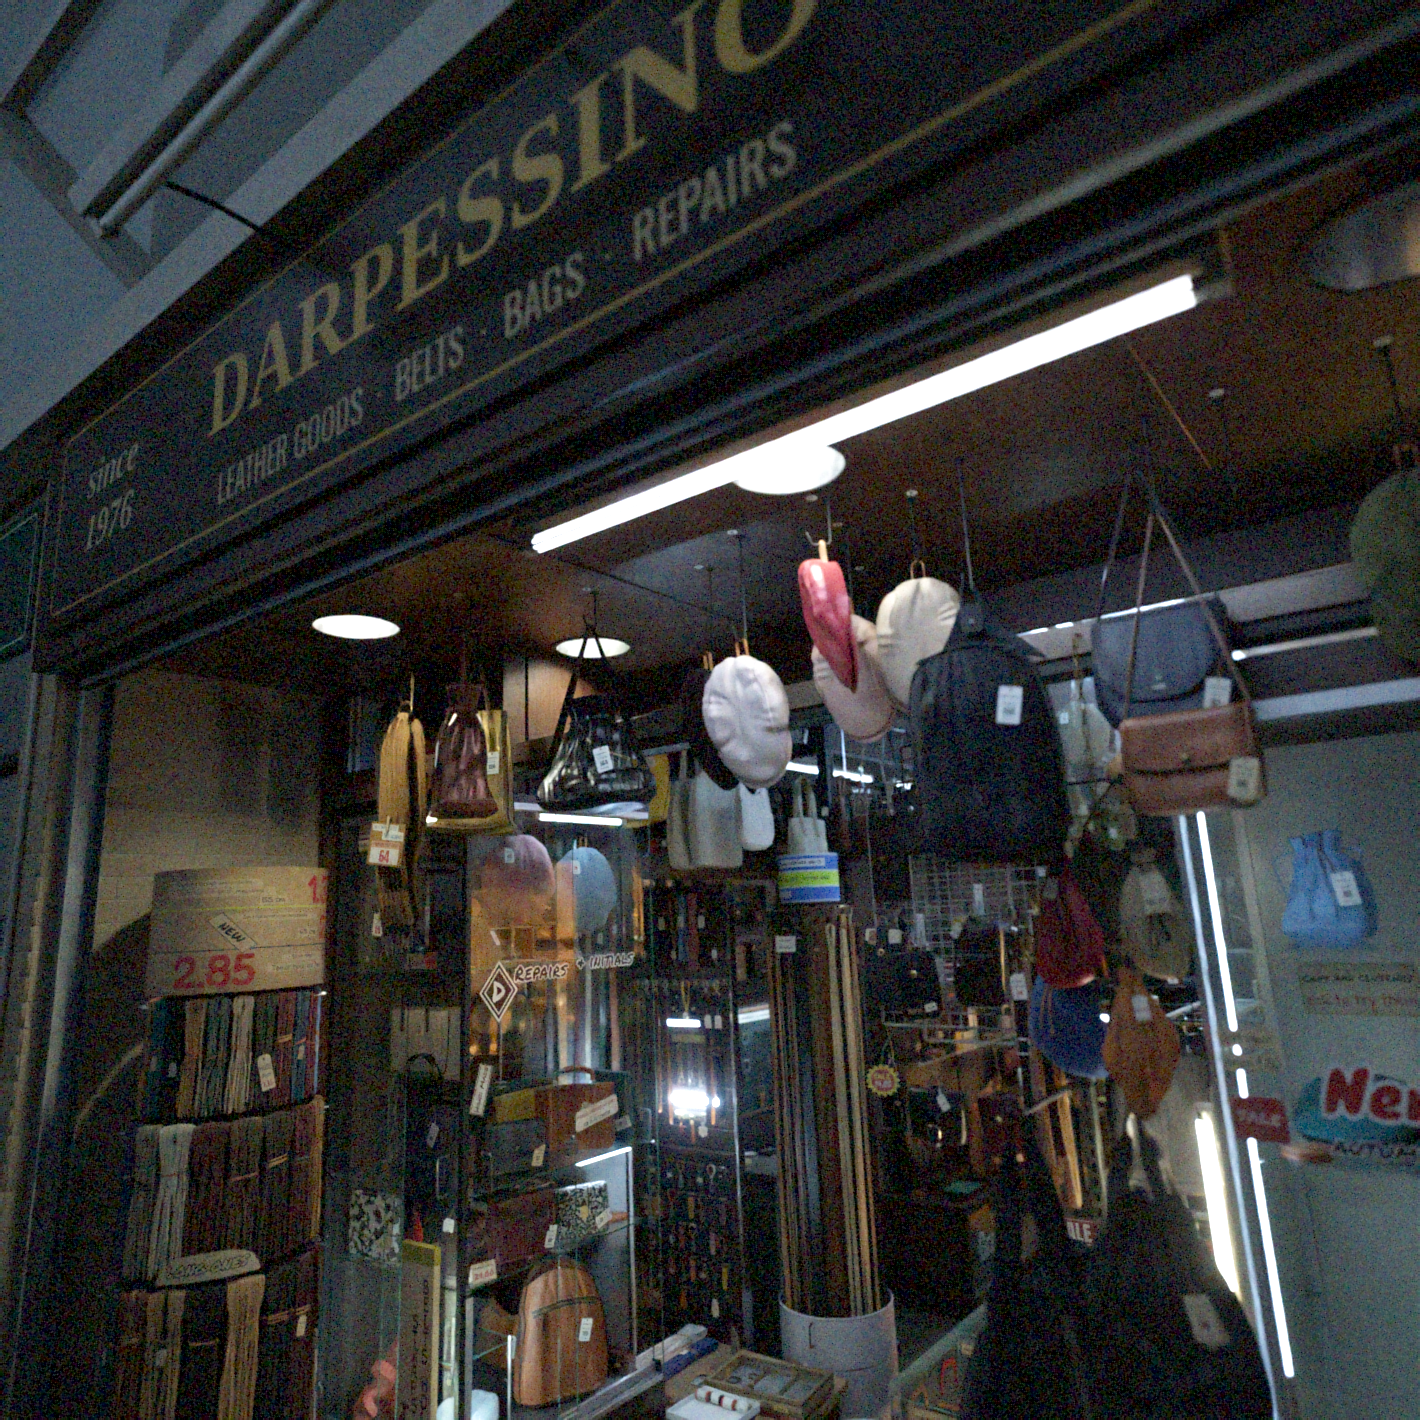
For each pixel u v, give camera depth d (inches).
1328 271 51.98
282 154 77.17
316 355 73.37
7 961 101.47
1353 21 33.56
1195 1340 57.26
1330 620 60.59
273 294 79.11
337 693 128.44
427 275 65.47
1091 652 68.97
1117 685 64.33
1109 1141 286.48
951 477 72.16
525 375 57.46
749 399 52.58
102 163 67.94
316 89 76.09
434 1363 97.57
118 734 109.40
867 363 48.97
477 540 79.76
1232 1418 55.51
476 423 61.33
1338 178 44.00
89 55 80.88
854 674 70.20
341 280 72.57
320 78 75.37
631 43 55.61
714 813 154.04
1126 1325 59.30
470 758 86.91
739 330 48.83
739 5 50.65
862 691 76.32
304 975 102.37
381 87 68.87
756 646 115.19
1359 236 52.03
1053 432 66.03
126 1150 95.34
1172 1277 58.75
